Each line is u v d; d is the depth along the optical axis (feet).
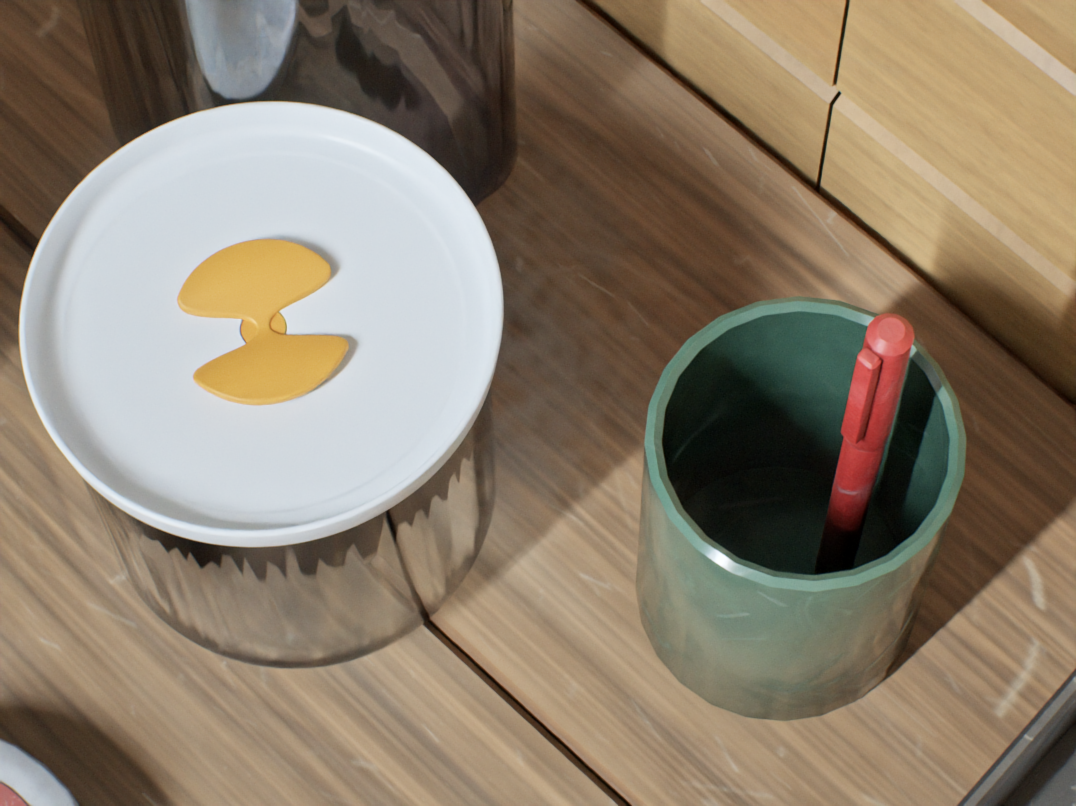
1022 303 2.468
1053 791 2.313
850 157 2.523
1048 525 2.434
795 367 2.253
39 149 2.609
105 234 2.163
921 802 2.328
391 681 2.381
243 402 2.086
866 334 1.973
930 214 2.483
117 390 2.106
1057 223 2.318
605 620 2.402
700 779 2.340
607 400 2.491
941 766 2.342
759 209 2.572
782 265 2.547
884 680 2.375
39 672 2.387
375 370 2.111
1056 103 2.182
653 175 2.588
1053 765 2.323
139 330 2.127
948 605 2.404
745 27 2.507
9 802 2.237
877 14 2.300
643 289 2.538
